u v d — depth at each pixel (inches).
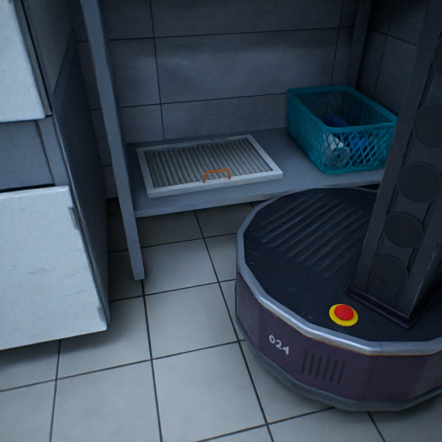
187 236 49.91
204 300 41.14
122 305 40.61
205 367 34.74
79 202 28.20
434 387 29.21
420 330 25.94
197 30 46.99
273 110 55.32
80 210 28.12
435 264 24.51
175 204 40.13
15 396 32.59
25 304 30.57
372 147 45.76
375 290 26.94
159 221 52.54
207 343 36.79
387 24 47.77
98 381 33.67
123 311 39.96
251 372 34.33
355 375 26.82
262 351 31.52
